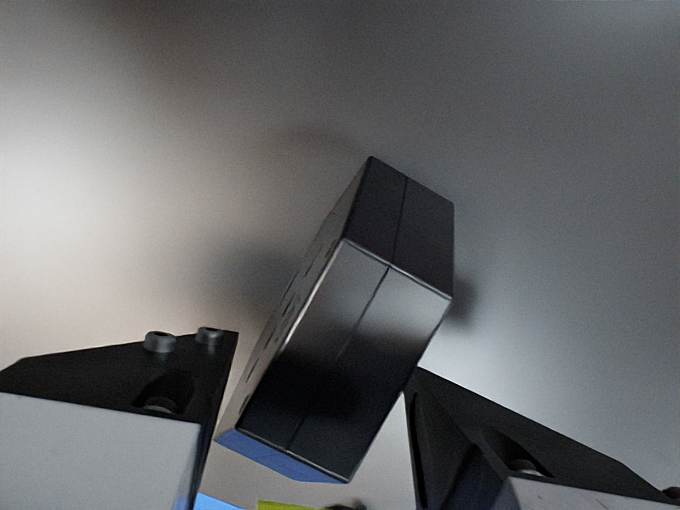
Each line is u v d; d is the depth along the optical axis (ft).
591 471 0.308
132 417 0.237
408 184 0.480
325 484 0.658
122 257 0.607
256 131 0.606
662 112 0.646
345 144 0.617
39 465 0.205
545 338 0.663
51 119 0.585
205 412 0.270
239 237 0.617
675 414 0.690
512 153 0.635
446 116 0.624
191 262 0.615
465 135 0.628
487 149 0.632
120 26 0.582
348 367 0.373
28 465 0.204
